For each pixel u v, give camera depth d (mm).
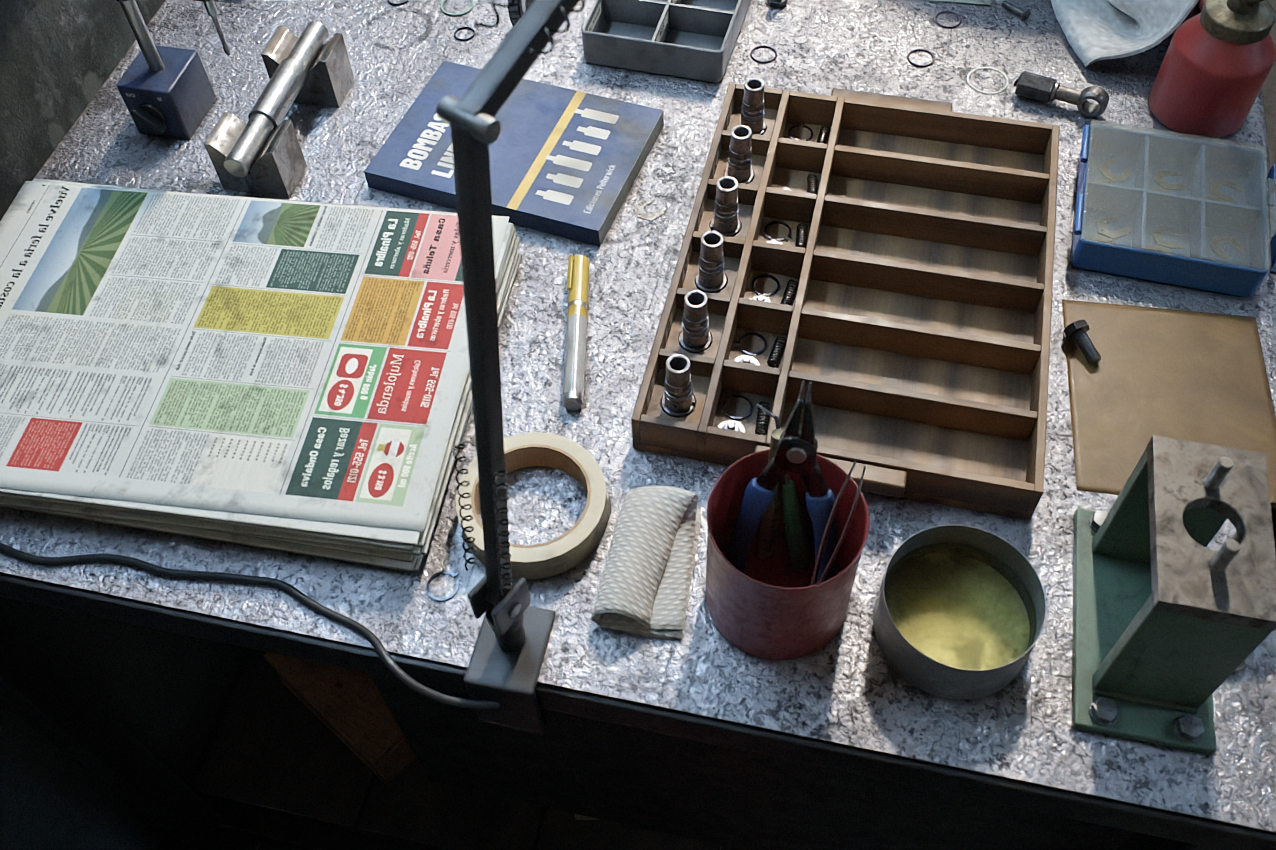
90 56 1042
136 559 771
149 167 999
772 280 891
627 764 1005
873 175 945
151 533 788
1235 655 625
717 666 719
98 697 1245
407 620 744
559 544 745
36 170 997
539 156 965
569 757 1025
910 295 878
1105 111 1001
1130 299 879
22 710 1068
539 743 1012
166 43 1097
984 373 833
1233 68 921
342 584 761
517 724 757
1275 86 2353
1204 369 839
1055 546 760
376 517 747
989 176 918
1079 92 988
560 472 805
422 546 745
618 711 717
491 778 1131
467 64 1065
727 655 723
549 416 833
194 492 762
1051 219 880
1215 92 938
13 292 870
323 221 903
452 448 801
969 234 893
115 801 1311
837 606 684
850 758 694
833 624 704
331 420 792
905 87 1027
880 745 688
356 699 1359
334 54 1009
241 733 1430
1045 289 840
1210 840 673
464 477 777
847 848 1059
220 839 1453
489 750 1060
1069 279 892
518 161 962
